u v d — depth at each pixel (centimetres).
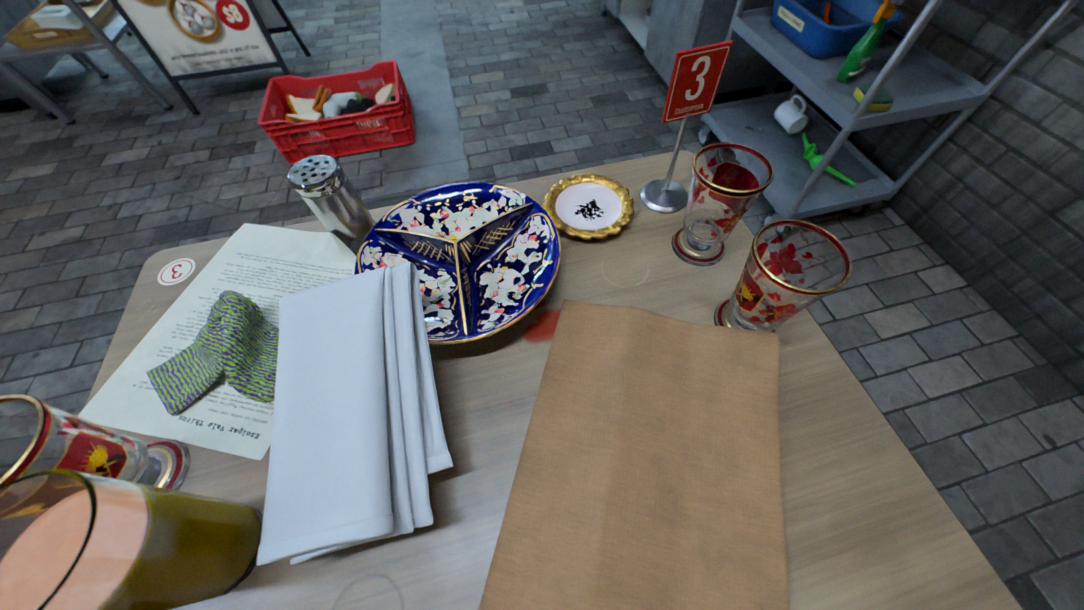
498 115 194.5
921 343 122.5
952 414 110.4
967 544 30.9
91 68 224.8
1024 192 114.7
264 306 44.4
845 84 113.2
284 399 30.8
